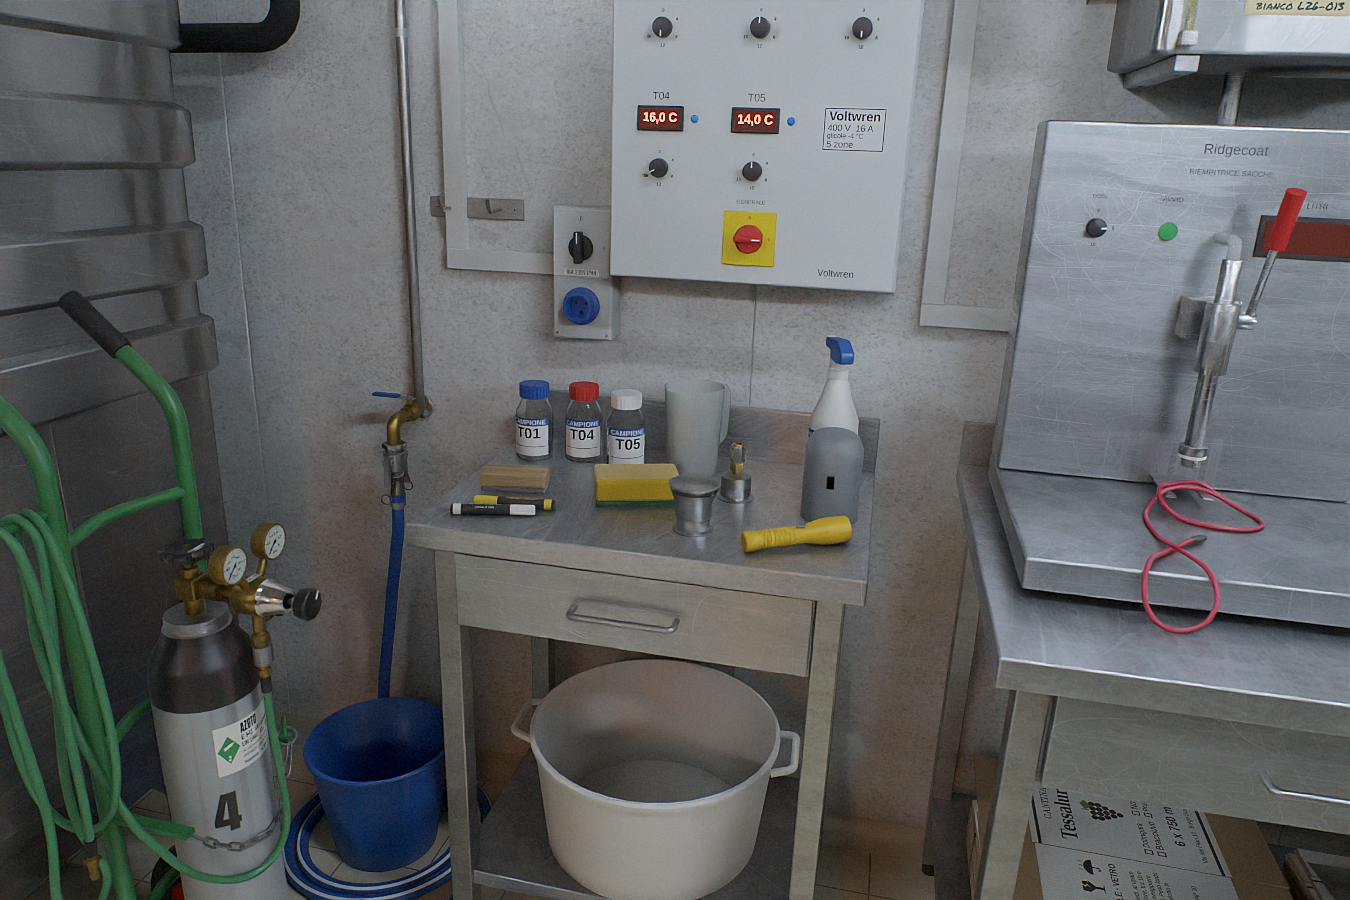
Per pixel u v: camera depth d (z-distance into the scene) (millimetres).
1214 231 1319
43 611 1044
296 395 2040
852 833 2020
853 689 1933
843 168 1486
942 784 1849
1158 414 1409
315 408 2039
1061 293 1391
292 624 2233
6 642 1352
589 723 1875
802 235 1532
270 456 2104
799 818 1430
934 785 1854
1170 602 1131
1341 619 1089
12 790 1384
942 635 1852
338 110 1824
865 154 1472
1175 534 1244
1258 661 1042
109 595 1536
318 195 1888
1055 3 1488
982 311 1633
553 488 1569
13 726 1063
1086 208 1349
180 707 1197
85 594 1486
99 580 1512
